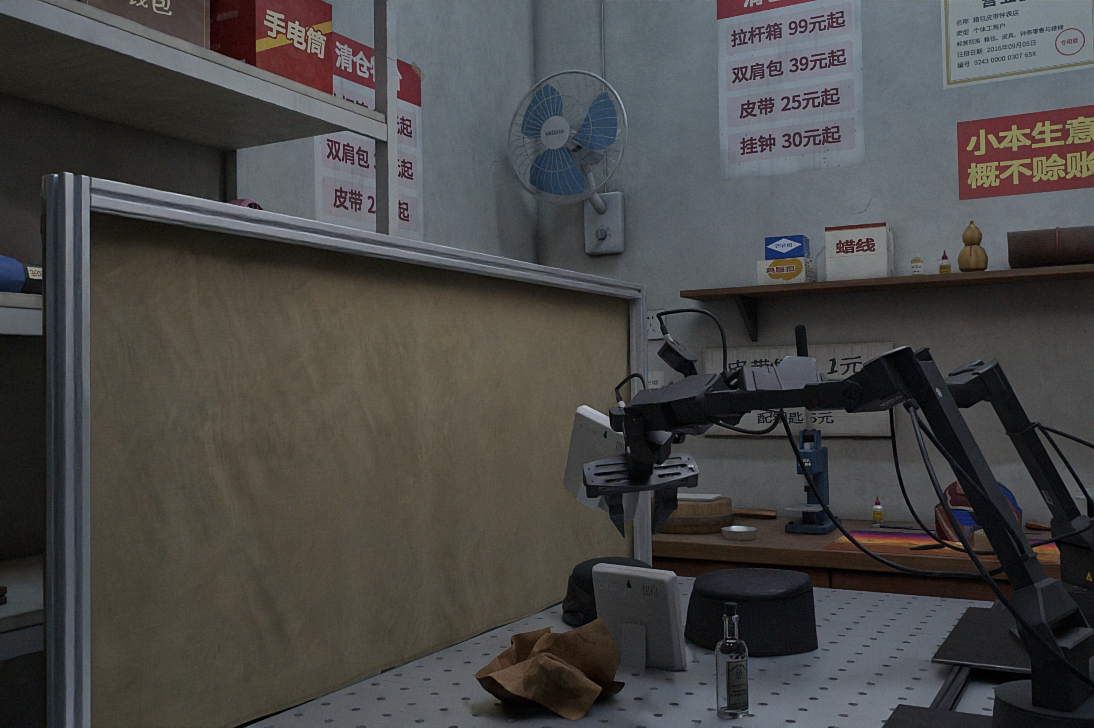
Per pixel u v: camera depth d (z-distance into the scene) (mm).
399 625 1534
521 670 1300
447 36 2800
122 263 1132
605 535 2145
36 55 1464
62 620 1017
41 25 1262
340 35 2403
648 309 3024
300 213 2265
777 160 2845
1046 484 1480
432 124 2725
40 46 1427
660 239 3010
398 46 2602
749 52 2890
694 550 2362
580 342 2062
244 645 1275
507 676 1288
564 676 1277
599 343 2143
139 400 1144
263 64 1702
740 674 1259
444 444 1650
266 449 1313
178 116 1795
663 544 2399
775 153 2848
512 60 3108
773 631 1539
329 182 2353
